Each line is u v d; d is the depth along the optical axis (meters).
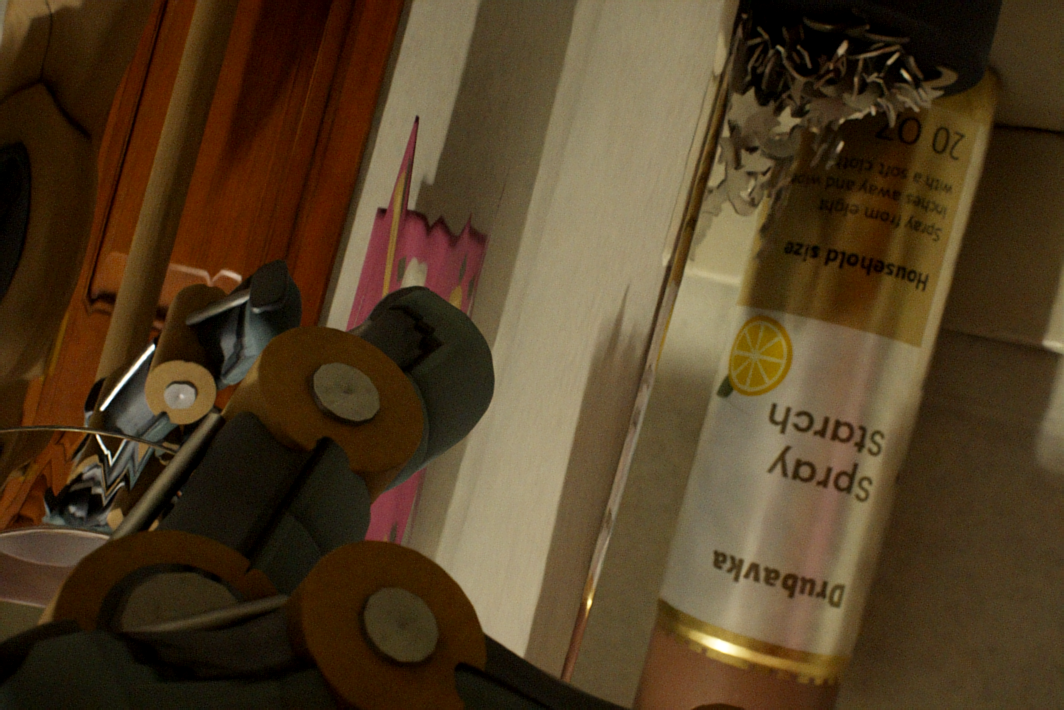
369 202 0.148
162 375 0.140
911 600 0.442
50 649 0.067
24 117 0.134
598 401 0.187
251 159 0.141
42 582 0.330
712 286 0.499
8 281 0.135
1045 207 0.421
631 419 0.205
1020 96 0.395
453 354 0.114
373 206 0.149
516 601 0.180
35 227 0.135
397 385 0.107
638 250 0.187
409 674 0.077
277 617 0.078
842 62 0.304
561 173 0.166
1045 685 0.416
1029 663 0.419
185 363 0.141
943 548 0.439
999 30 0.340
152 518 0.093
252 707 0.070
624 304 0.187
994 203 0.430
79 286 0.136
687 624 0.374
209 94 0.139
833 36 0.300
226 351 0.143
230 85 0.140
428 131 0.151
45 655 0.067
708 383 0.494
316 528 0.092
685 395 0.499
